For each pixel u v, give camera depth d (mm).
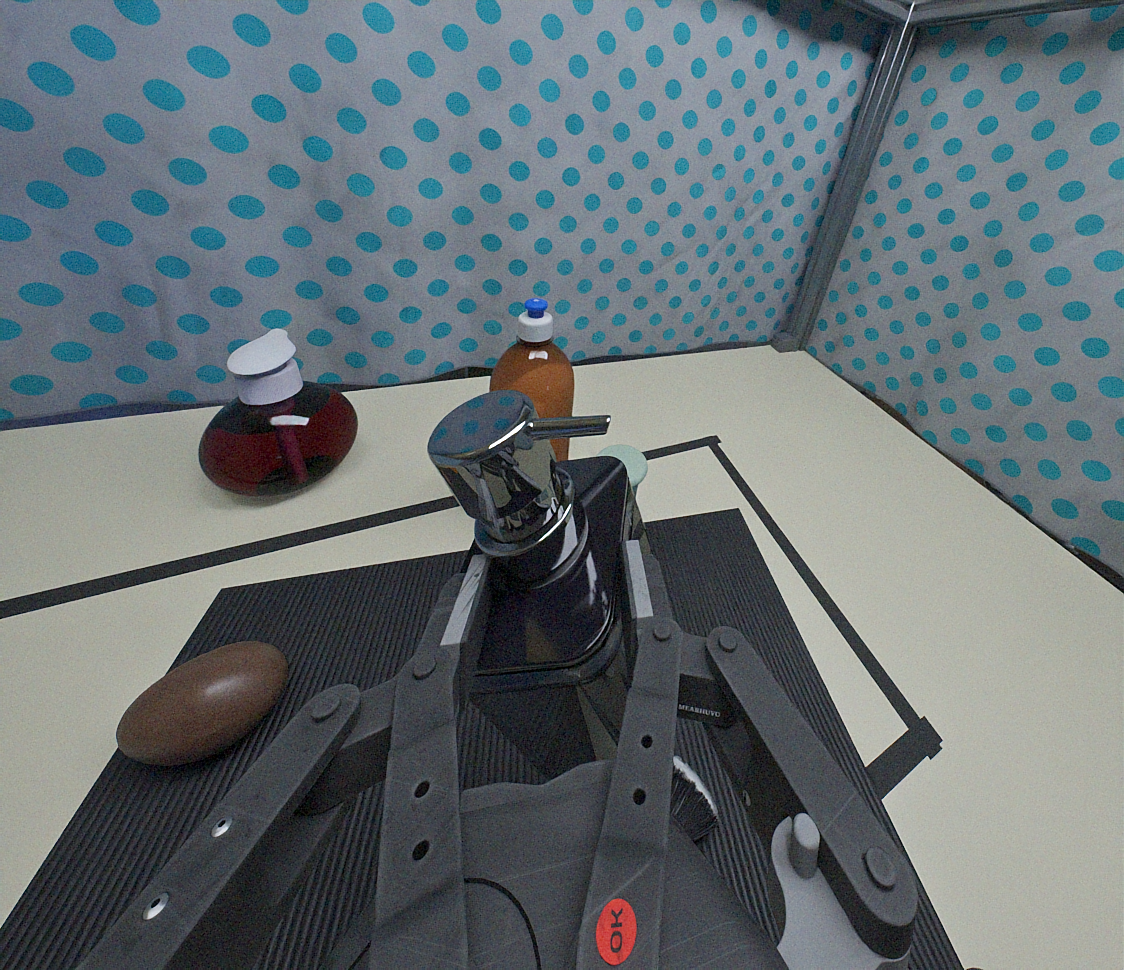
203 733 247
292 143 459
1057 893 280
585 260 680
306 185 480
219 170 436
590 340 761
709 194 723
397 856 67
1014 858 291
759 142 732
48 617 316
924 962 244
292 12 412
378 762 94
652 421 646
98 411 752
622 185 655
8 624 308
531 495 133
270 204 474
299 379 425
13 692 278
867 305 825
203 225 447
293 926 220
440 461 120
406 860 67
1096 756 354
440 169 538
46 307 434
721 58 626
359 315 560
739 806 288
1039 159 583
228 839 71
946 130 681
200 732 246
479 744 293
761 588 431
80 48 364
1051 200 565
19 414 458
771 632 394
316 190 485
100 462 433
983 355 644
